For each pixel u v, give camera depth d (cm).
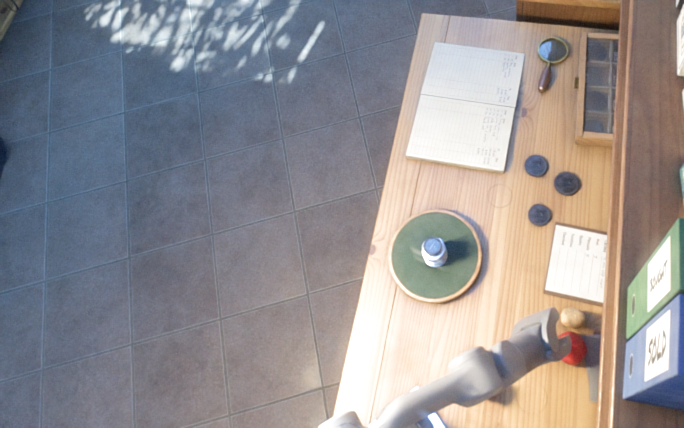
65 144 265.4
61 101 275.2
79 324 231.2
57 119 271.2
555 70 172.5
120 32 289.3
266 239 239.5
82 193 254.8
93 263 241.1
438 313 146.6
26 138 268.5
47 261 243.0
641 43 94.6
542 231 153.1
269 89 269.0
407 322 146.3
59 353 227.1
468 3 280.1
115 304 233.3
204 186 251.5
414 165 163.6
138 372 221.9
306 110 262.9
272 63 274.7
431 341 144.0
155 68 278.7
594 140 159.0
